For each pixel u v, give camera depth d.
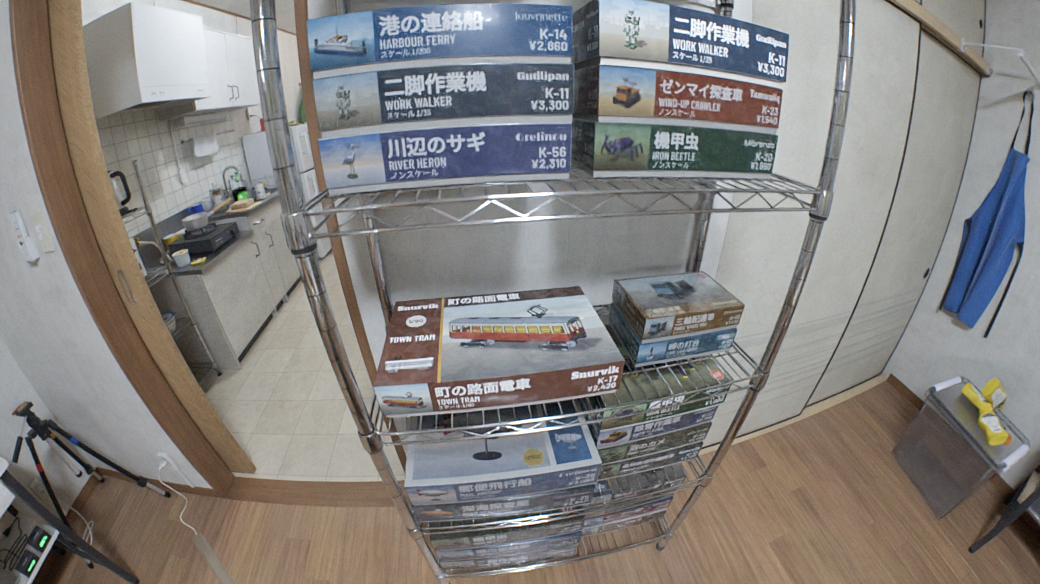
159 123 1.618
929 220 1.024
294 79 3.564
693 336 0.622
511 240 0.756
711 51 0.379
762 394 1.222
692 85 0.402
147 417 0.855
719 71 0.394
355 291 0.759
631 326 0.651
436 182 0.419
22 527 0.431
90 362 0.731
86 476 0.887
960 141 0.865
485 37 0.356
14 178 0.452
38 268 0.571
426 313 0.683
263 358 1.907
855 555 0.743
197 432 1.027
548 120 0.406
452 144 0.400
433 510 0.661
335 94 0.357
